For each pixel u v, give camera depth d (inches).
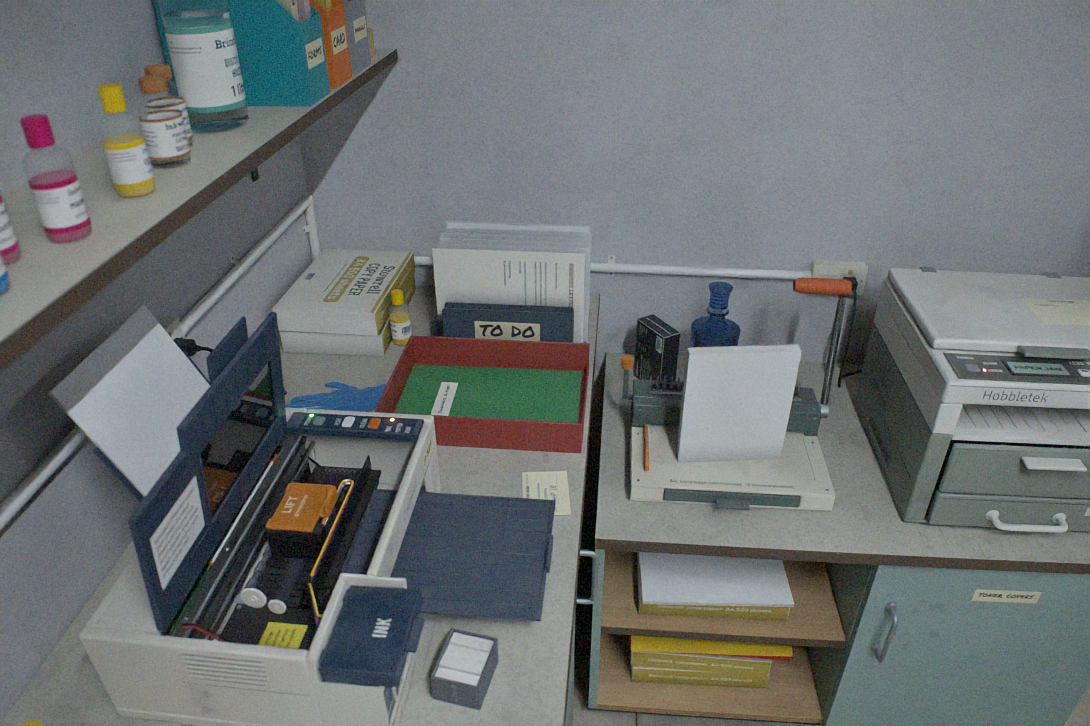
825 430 64.78
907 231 66.49
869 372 64.24
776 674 68.45
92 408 35.61
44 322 24.60
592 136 64.77
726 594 60.68
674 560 63.78
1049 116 60.31
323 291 63.57
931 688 60.38
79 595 40.78
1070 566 51.92
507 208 68.80
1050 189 63.34
